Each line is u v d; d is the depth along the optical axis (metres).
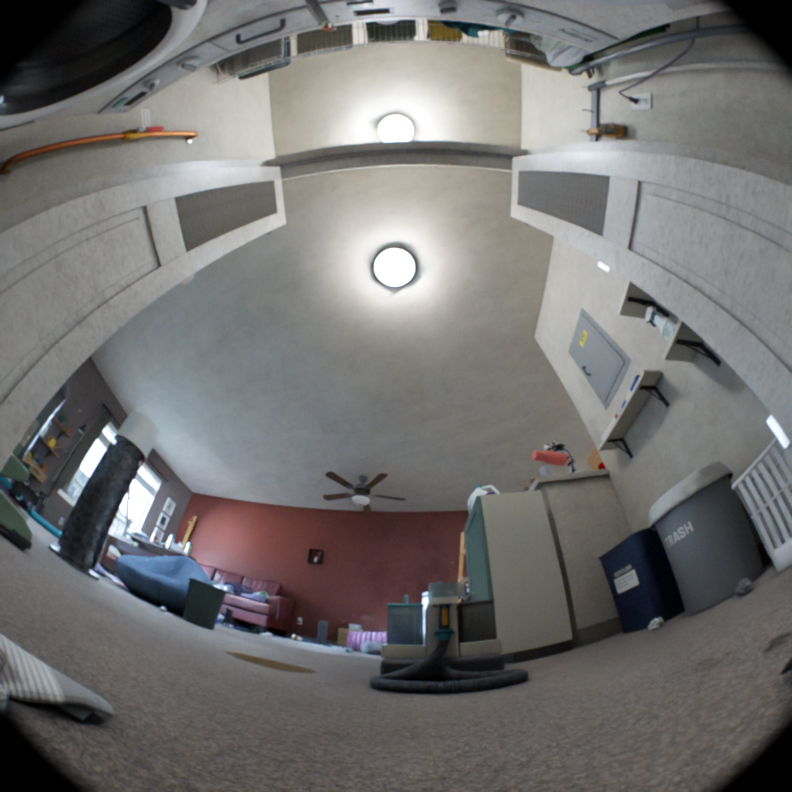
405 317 2.492
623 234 0.592
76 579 0.399
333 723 0.194
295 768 0.077
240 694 0.221
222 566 4.028
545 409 3.207
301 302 2.394
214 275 2.167
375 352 2.746
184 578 1.429
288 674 0.469
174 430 3.706
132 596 0.910
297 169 1.334
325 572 4.128
